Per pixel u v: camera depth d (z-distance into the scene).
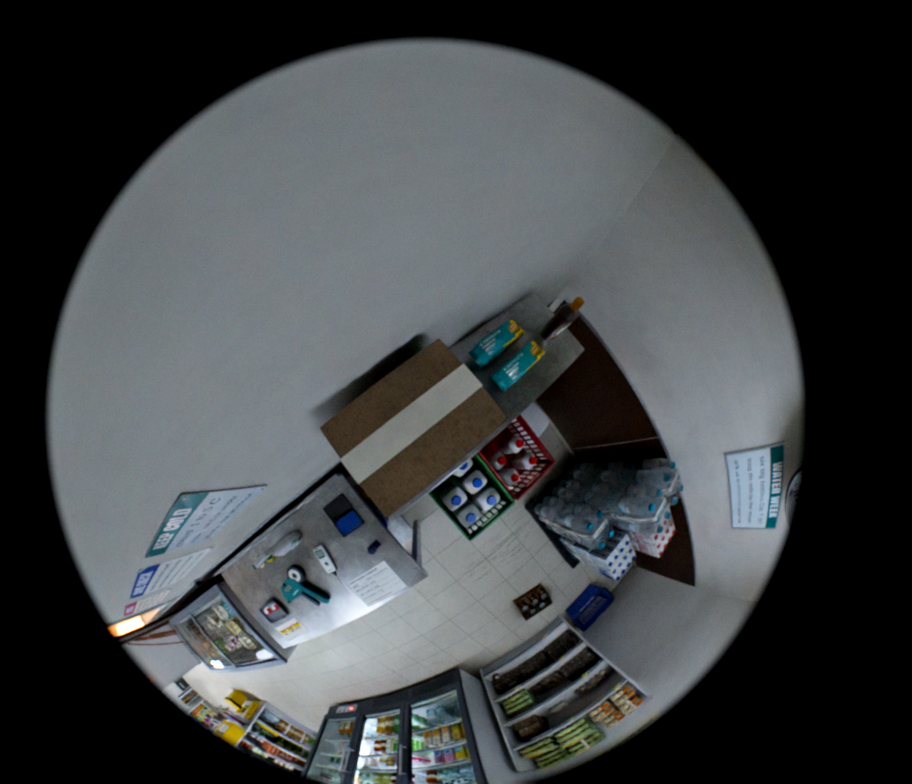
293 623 0.744
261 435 0.300
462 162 0.123
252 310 0.142
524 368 0.510
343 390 0.387
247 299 0.130
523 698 0.828
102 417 0.053
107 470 0.068
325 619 0.765
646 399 0.851
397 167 0.106
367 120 0.056
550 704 0.629
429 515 1.729
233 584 0.755
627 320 0.725
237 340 0.152
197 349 0.122
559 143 0.110
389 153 0.091
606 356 0.956
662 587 1.043
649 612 0.943
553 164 0.149
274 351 0.199
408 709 0.964
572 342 0.611
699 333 0.416
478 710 0.823
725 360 0.336
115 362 0.053
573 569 1.655
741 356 0.246
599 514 1.003
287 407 0.299
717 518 0.506
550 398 1.631
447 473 0.537
